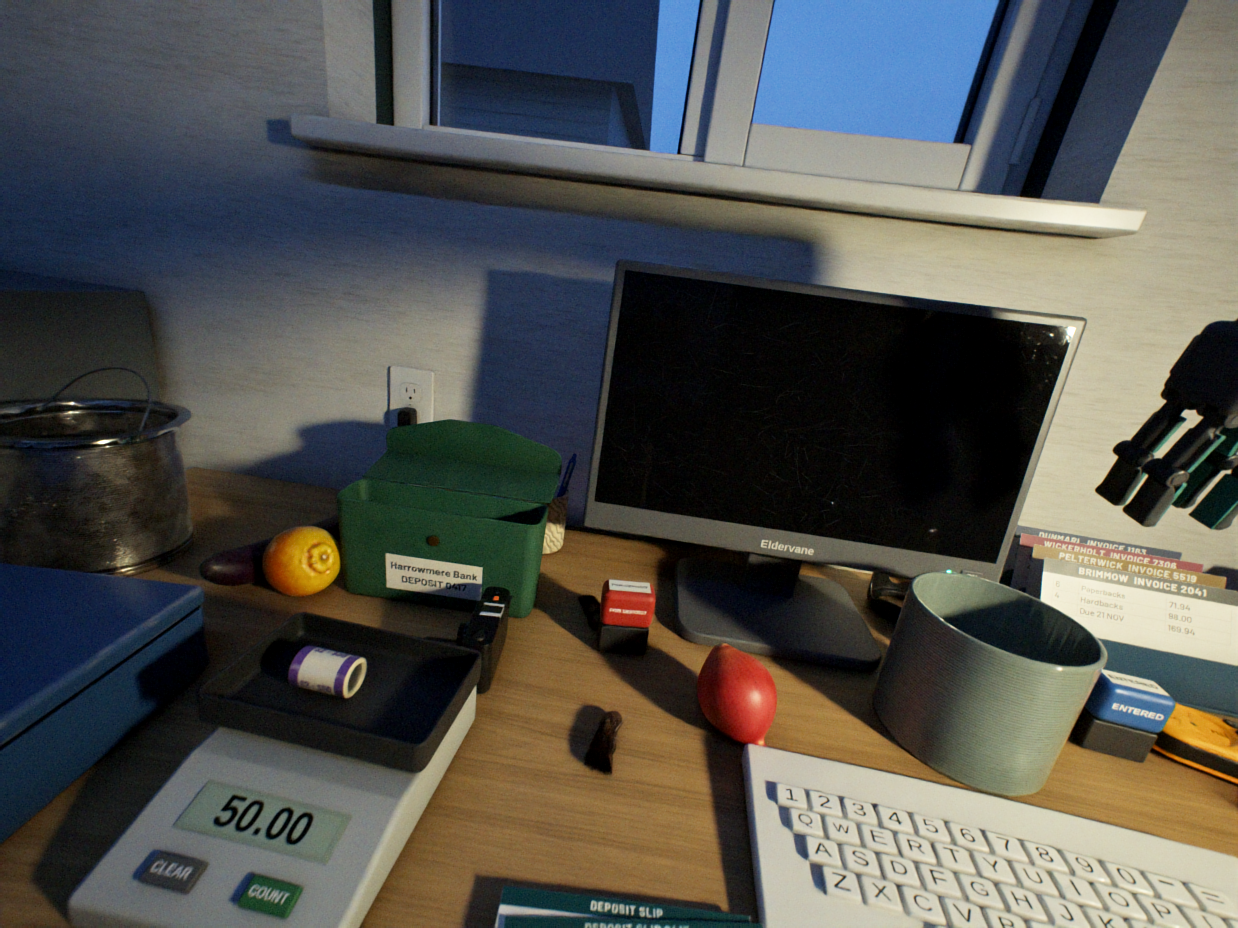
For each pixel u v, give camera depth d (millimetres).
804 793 437
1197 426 437
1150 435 468
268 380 882
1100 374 754
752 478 648
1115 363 748
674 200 740
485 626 524
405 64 877
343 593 642
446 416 870
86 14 747
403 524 602
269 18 724
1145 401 759
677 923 343
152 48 750
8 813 357
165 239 828
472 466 706
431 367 848
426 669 455
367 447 901
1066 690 448
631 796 437
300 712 398
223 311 854
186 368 890
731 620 661
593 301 792
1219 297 713
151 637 439
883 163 833
